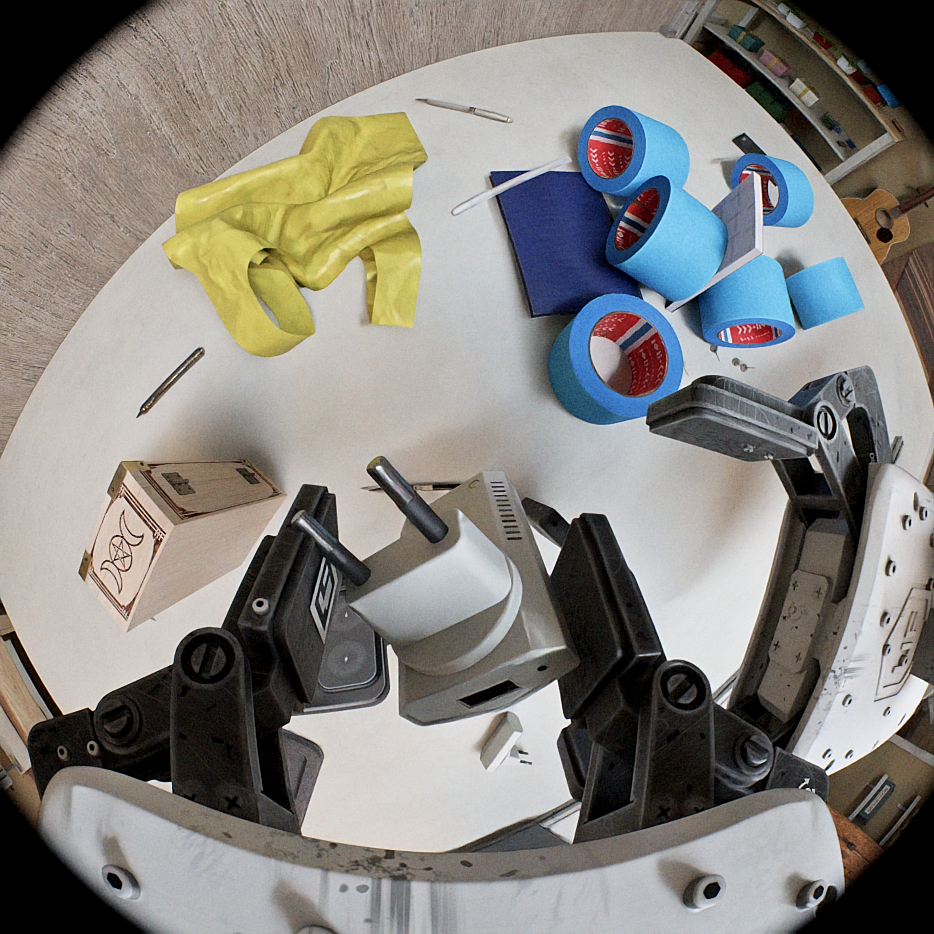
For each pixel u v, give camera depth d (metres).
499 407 0.398
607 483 0.405
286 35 0.216
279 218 0.343
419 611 0.076
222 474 0.297
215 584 0.380
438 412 0.394
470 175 0.393
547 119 0.399
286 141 0.377
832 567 0.081
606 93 0.405
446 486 0.389
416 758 0.395
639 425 0.407
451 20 0.303
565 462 0.402
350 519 0.389
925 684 0.057
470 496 0.118
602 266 0.381
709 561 0.415
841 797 0.812
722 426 0.079
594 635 0.069
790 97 0.732
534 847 0.380
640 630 0.061
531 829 0.379
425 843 0.397
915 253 1.393
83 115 0.121
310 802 0.387
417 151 0.363
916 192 0.589
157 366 0.372
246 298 0.297
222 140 0.319
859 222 1.010
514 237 0.370
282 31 0.207
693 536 0.413
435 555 0.071
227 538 0.288
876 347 0.442
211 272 0.283
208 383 0.377
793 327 0.309
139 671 0.370
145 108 0.185
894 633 0.058
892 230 0.843
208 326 0.376
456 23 0.313
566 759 0.088
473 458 0.396
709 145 0.416
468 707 0.078
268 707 0.053
